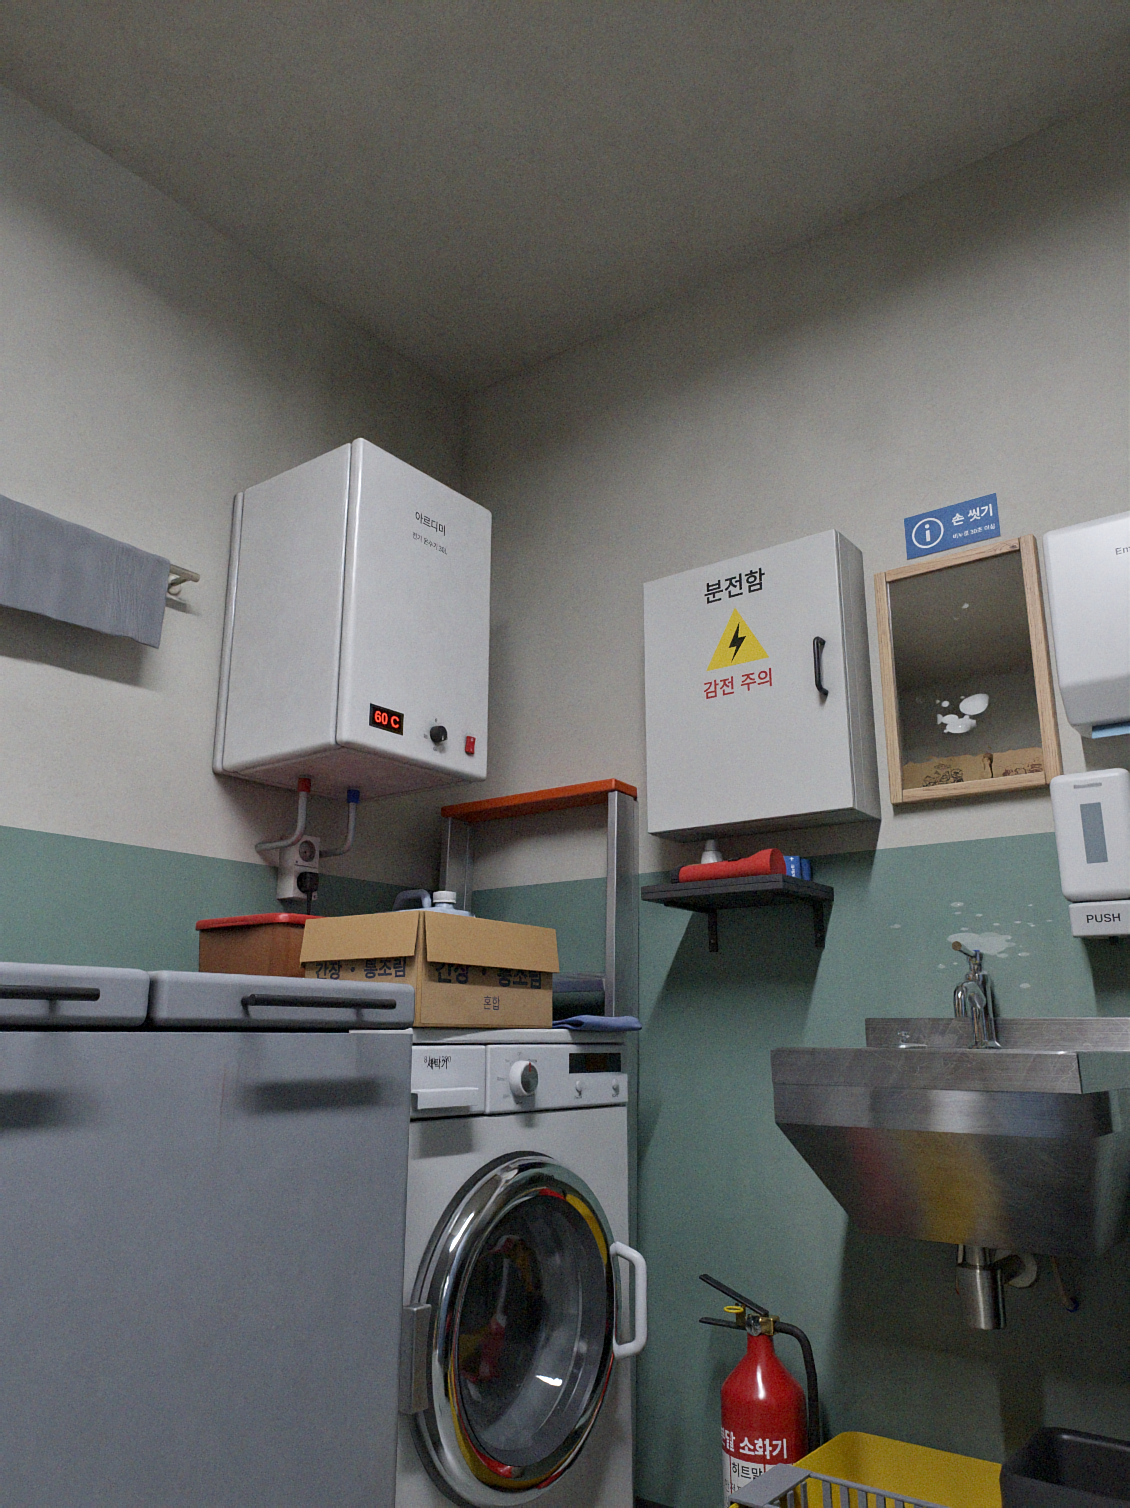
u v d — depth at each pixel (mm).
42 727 1773
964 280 2016
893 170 2073
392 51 1828
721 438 2274
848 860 1922
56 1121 993
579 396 2544
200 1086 1112
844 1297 1779
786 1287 1838
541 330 2530
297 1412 1147
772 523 2157
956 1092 1395
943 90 1903
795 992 1932
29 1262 958
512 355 2622
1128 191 1868
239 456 2181
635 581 2334
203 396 2133
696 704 2032
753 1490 1472
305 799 2016
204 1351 1074
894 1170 1478
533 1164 1637
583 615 2402
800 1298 1821
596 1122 1836
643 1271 1727
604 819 2256
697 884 1864
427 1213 1506
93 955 1784
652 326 2451
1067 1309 1565
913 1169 1461
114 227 2032
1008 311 1952
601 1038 1880
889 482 2023
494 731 2492
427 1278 1469
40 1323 958
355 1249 1237
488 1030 1657
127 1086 1051
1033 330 1917
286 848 2100
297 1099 1204
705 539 2246
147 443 2015
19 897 1703
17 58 1851
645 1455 1929
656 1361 1951
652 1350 1959
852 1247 1787
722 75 1871
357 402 2476
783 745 1907
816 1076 1506
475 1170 1592
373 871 2297
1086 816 1617
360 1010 1294
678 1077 2036
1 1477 917
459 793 2518
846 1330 1767
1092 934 1576
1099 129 1922
